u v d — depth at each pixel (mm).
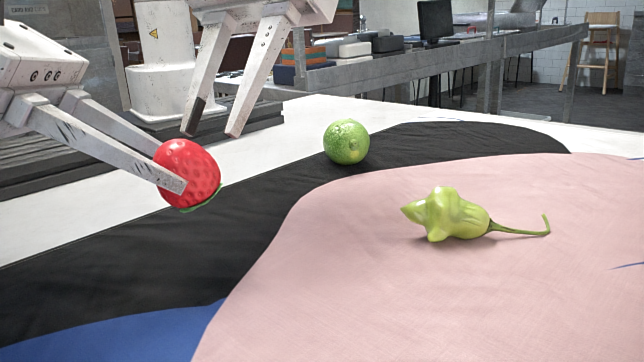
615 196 480
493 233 418
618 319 299
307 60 1447
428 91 5711
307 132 791
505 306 318
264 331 306
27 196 566
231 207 502
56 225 481
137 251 418
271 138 765
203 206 508
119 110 2579
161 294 352
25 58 284
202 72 393
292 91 1384
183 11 711
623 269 353
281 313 323
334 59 1569
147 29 700
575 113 4527
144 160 318
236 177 594
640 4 5224
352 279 359
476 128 760
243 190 547
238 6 396
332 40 1589
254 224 459
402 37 1726
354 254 395
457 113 866
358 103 1002
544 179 534
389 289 344
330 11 390
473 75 6453
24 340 308
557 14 5848
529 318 305
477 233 397
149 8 687
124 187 579
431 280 352
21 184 563
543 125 758
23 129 336
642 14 4784
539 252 383
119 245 430
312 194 526
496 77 2297
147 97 715
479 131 741
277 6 373
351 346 288
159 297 348
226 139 773
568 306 314
